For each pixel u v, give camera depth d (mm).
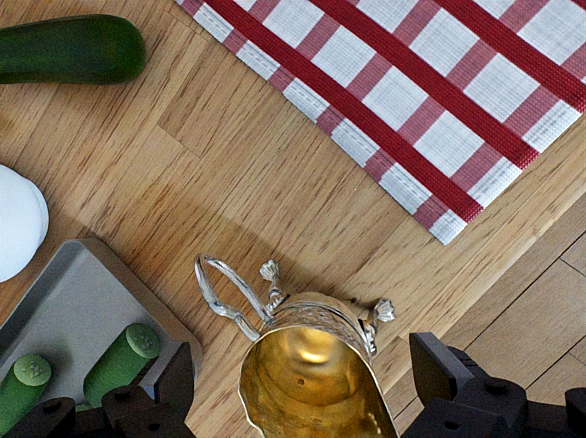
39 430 98
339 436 204
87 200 322
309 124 268
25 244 294
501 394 93
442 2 238
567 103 223
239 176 284
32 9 324
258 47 270
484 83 234
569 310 938
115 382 284
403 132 248
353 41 253
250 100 278
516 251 238
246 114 280
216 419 303
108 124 311
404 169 249
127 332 288
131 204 311
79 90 317
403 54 246
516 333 973
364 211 262
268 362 251
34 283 304
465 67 237
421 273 254
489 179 237
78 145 321
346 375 244
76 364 334
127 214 312
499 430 76
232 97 282
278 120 273
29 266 343
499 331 983
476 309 994
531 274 955
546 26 223
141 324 305
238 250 288
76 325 331
